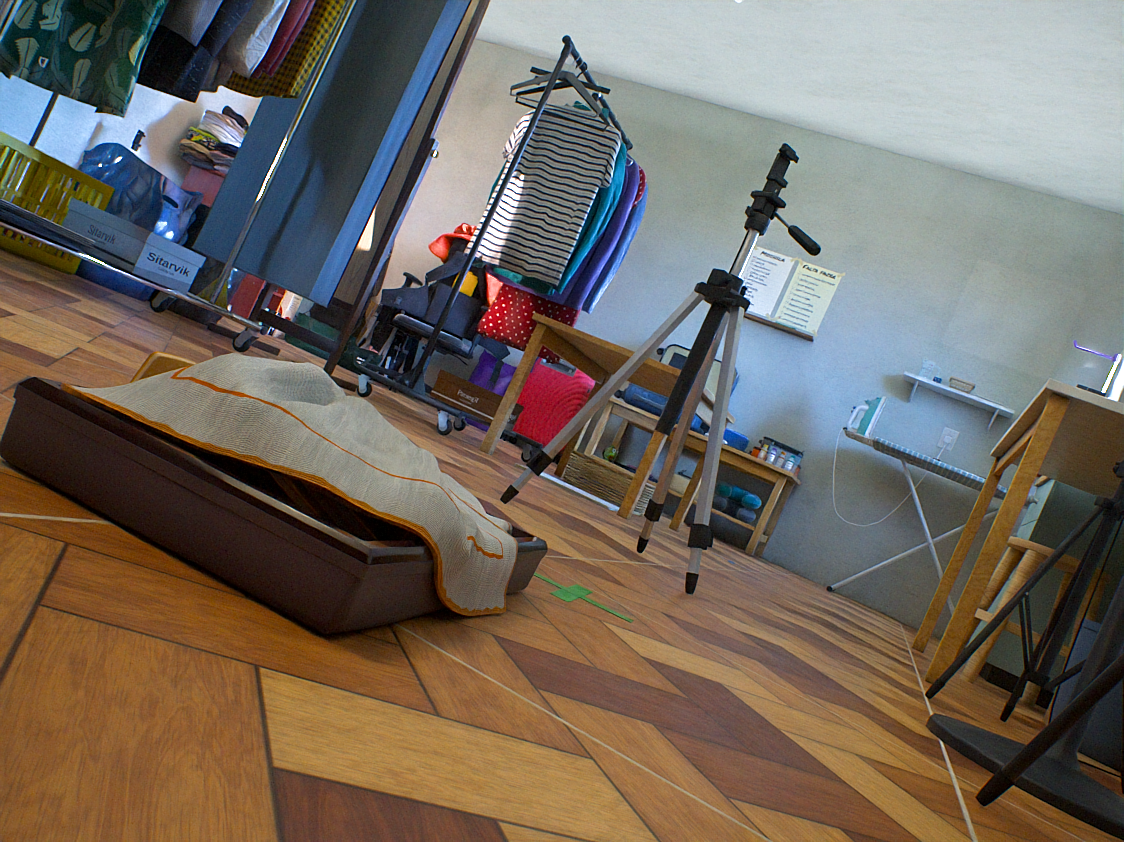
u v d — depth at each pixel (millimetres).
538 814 430
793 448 5146
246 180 3004
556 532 1702
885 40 4357
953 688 2187
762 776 667
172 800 310
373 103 2891
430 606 679
